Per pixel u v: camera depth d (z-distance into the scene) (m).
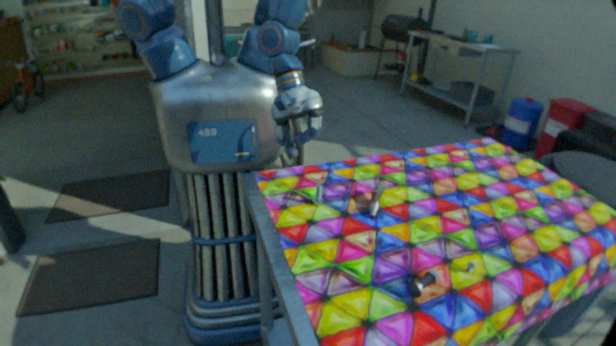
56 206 1.937
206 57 1.411
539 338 1.189
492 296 0.462
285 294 0.473
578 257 0.531
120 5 0.706
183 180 1.668
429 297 0.464
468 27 3.892
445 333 0.427
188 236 1.757
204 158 0.841
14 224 1.558
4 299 1.281
